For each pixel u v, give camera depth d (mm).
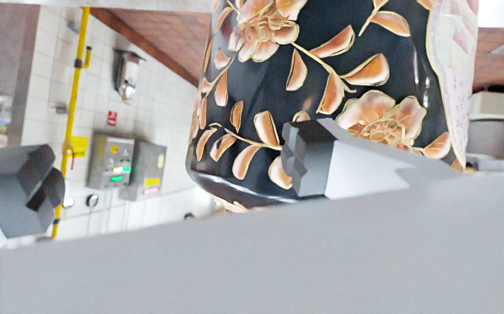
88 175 2518
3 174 58
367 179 70
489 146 2888
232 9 162
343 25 130
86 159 2467
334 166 76
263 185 136
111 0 373
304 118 130
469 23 147
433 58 134
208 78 174
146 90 3218
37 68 1914
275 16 141
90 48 2205
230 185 147
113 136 2564
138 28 2781
